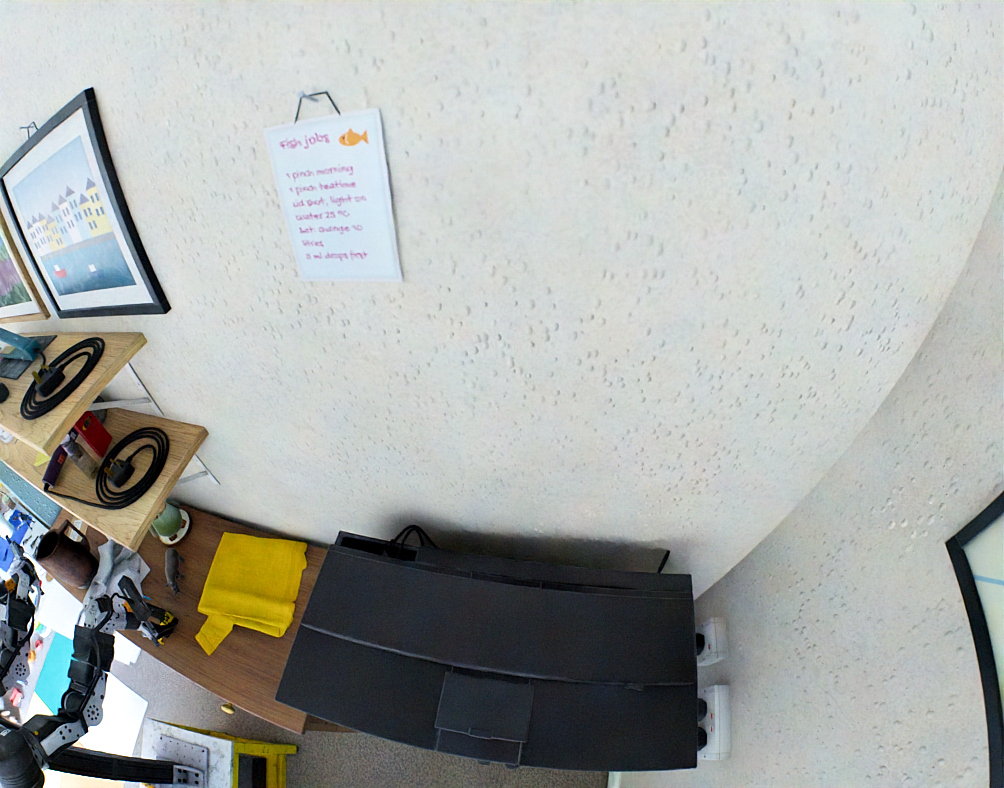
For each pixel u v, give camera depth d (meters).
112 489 0.500
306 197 0.300
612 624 0.509
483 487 0.587
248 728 1.074
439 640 0.496
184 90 0.224
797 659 0.417
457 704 0.449
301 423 0.548
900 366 0.316
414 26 0.200
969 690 0.136
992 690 0.107
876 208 0.222
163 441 0.578
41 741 0.207
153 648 0.631
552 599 0.539
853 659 0.310
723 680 0.602
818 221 0.248
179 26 0.178
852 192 0.221
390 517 0.715
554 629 0.508
